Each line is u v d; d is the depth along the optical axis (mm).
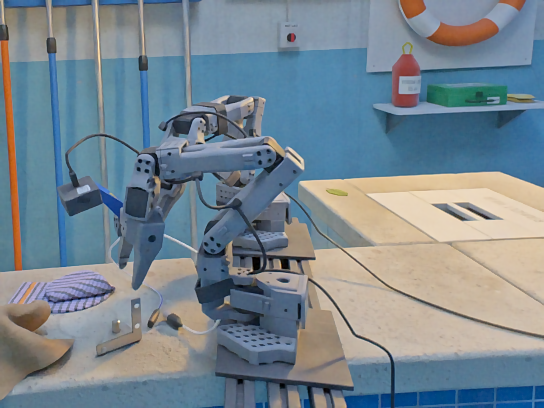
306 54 2524
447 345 649
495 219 1060
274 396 524
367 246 957
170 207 722
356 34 2529
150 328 695
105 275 844
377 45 2527
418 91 2419
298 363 562
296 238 872
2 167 2490
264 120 2562
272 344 567
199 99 2516
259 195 559
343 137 2611
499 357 638
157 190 613
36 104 2453
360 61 2553
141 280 627
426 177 1300
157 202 627
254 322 624
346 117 2595
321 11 2495
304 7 2485
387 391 634
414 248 911
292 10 2483
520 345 650
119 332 684
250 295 588
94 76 2454
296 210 2655
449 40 2450
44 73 2432
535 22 2593
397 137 2635
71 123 2483
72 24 2406
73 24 2406
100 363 630
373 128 2616
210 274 589
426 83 2600
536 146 2703
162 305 749
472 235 962
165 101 2504
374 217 1051
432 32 2434
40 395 597
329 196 1179
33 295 782
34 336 610
